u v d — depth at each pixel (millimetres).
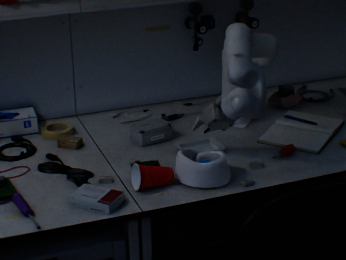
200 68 2640
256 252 1687
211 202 1920
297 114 2459
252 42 2124
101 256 1892
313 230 1738
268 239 1683
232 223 2904
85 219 1815
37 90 2440
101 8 2229
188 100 2656
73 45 2427
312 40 2775
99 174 2067
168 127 2280
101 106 2551
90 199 1856
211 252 2260
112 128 2405
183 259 2225
